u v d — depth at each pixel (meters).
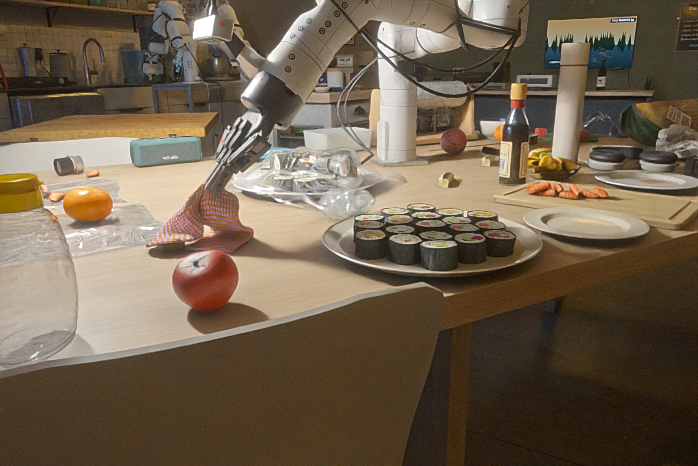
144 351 0.360
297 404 0.451
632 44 7.232
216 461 0.438
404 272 0.610
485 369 1.893
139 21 4.605
